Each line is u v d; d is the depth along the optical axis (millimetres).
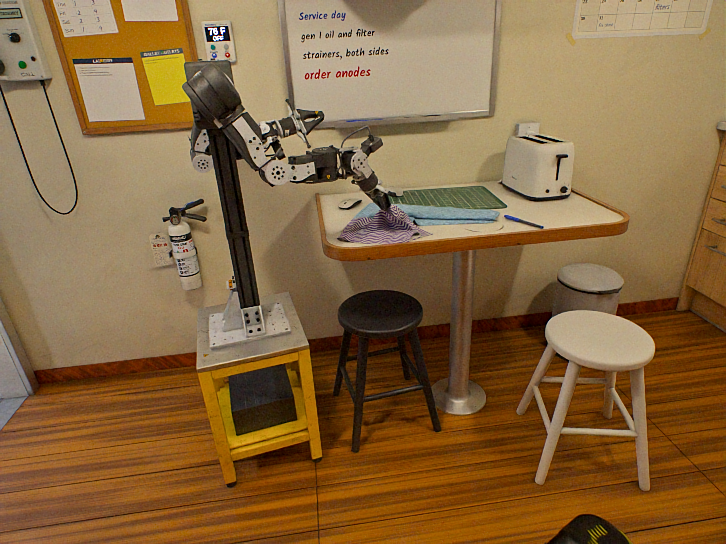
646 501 1347
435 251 1302
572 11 1662
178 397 1880
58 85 1550
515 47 1688
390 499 1397
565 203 1564
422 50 1639
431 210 1549
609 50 1736
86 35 1489
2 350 1841
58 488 1497
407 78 1672
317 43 1587
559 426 1353
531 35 1678
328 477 1482
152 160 1689
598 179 1953
